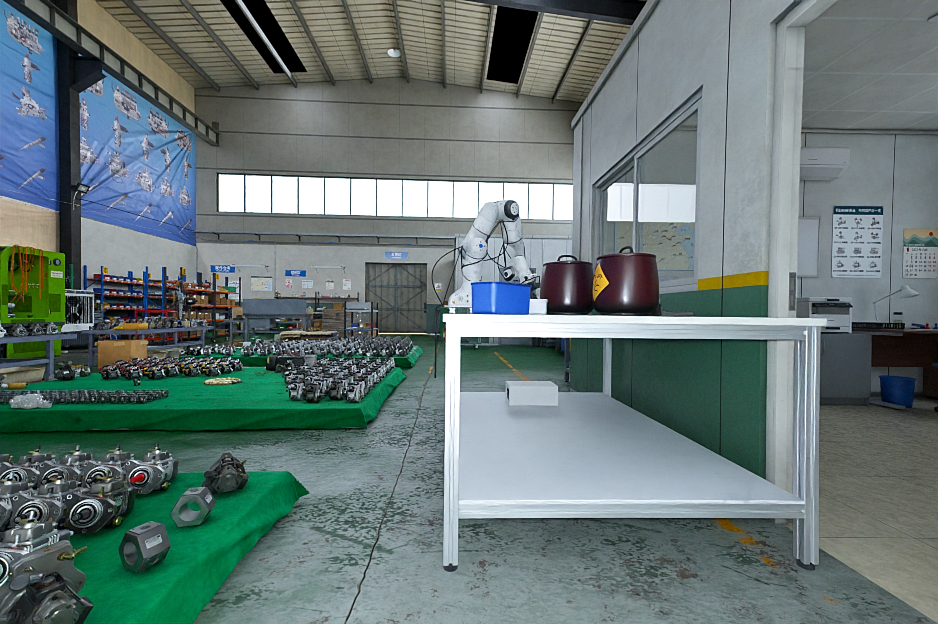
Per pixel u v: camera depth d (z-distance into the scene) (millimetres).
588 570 1392
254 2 11871
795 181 1732
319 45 13820
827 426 3285
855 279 4561
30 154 9618
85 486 1563
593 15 10865
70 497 1312
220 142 15673
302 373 3853
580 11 10896
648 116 2808
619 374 3225
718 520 1748
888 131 4533
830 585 1349
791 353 1739
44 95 9952
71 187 10237
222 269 15718
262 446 2617
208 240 15687
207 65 14382
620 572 1385
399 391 4458
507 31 12851
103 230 11561
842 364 4038
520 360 7535
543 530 1640
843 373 4040
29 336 4595
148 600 1026
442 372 5907
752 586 1332
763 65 1787
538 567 1403
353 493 1952
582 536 1601
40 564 898
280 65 14405
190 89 15376
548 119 16248
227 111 15674
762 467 1780
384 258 16001
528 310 1882
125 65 11284
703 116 2197
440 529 1637
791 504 1418
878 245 4563
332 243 15903
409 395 4249
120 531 1341
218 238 15674
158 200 13613
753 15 1855
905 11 2811
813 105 4015
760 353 1774
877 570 1437
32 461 1614
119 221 12100
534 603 1232
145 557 1111
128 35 12528
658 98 2678
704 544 1564
